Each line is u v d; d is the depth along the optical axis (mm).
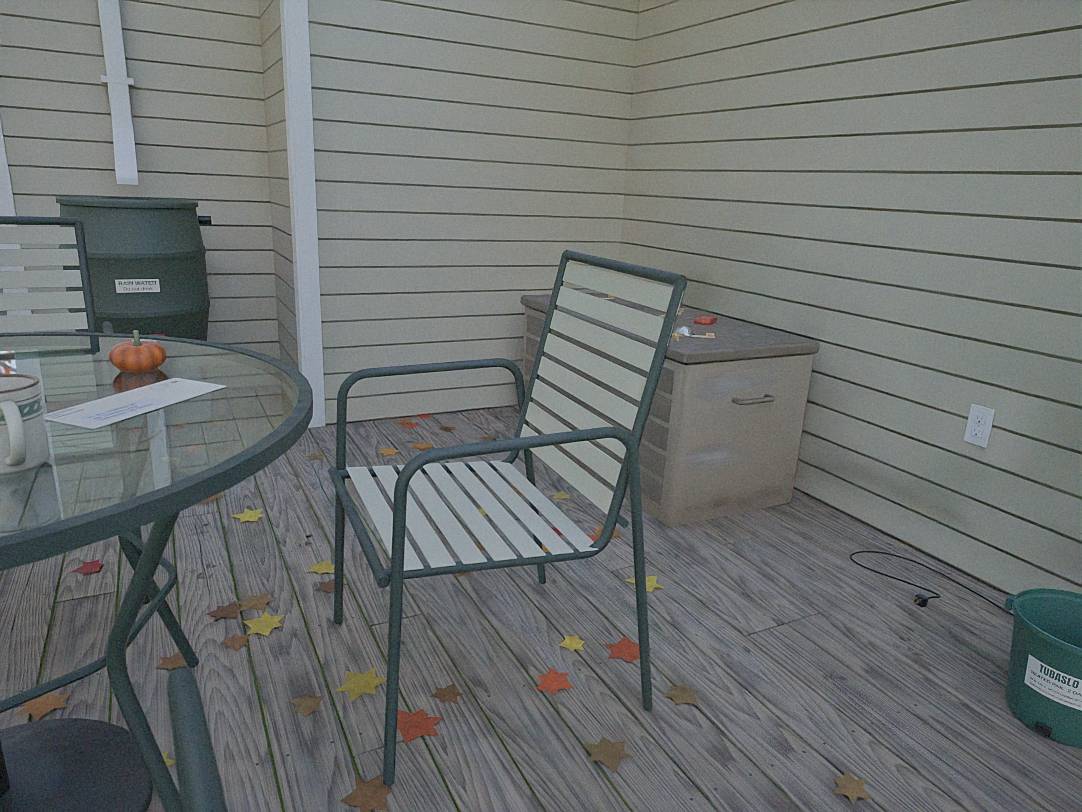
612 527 1396
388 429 3205
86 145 3128
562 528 1468
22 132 3017
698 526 2417
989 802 1354
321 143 2885
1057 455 1930
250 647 1693
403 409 3363
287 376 1253
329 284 3053
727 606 1955
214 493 833
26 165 3054
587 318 2706
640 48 3350
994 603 2024
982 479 2116
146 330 2923
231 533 2219
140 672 1590
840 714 1566
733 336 2475
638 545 1392
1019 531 2037
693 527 2409
